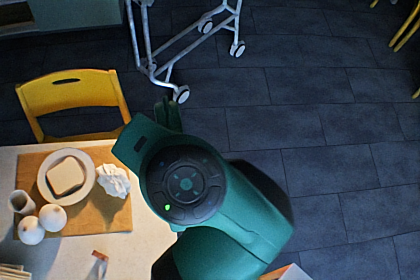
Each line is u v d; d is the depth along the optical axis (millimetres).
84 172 1080
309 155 2023
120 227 1024
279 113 2131
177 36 1981
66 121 1991
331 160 2021
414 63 2453
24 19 2185
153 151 306
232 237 326
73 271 953
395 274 1744
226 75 2223
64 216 977
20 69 2132
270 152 2011
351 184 1964
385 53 2458
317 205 1893
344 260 1766
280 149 2024
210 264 325
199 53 2285
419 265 1772
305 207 1883
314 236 1815
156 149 304
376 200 1931
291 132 2080
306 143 2056
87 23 2179
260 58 2309
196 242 338
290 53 2353
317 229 1833
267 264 348
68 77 1234
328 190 1936
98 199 1056
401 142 2121
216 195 289
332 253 1780
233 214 305
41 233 946
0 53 2182
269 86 2213
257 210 322
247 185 330
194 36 2348
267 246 334
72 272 951
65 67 2161
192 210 287
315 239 1808
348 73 2326
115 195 1037
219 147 1998
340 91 2250
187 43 2315
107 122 2010
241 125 2072
